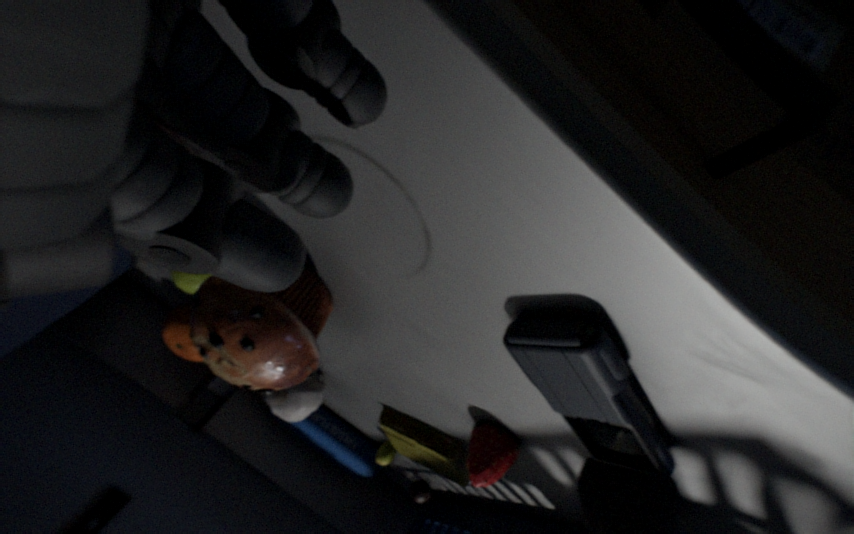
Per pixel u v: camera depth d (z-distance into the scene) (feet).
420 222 0.669
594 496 0.845
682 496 0.846
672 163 0.666
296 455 2.050
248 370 0.874
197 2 0.308
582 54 0.652
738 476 0.716
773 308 0.516
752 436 0.635
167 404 1.902
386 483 2.183
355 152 0.634
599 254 0.540
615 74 0.673
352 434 1.787
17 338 1.446
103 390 1.898
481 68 0.450
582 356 0.604
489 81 0.456
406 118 0.544
